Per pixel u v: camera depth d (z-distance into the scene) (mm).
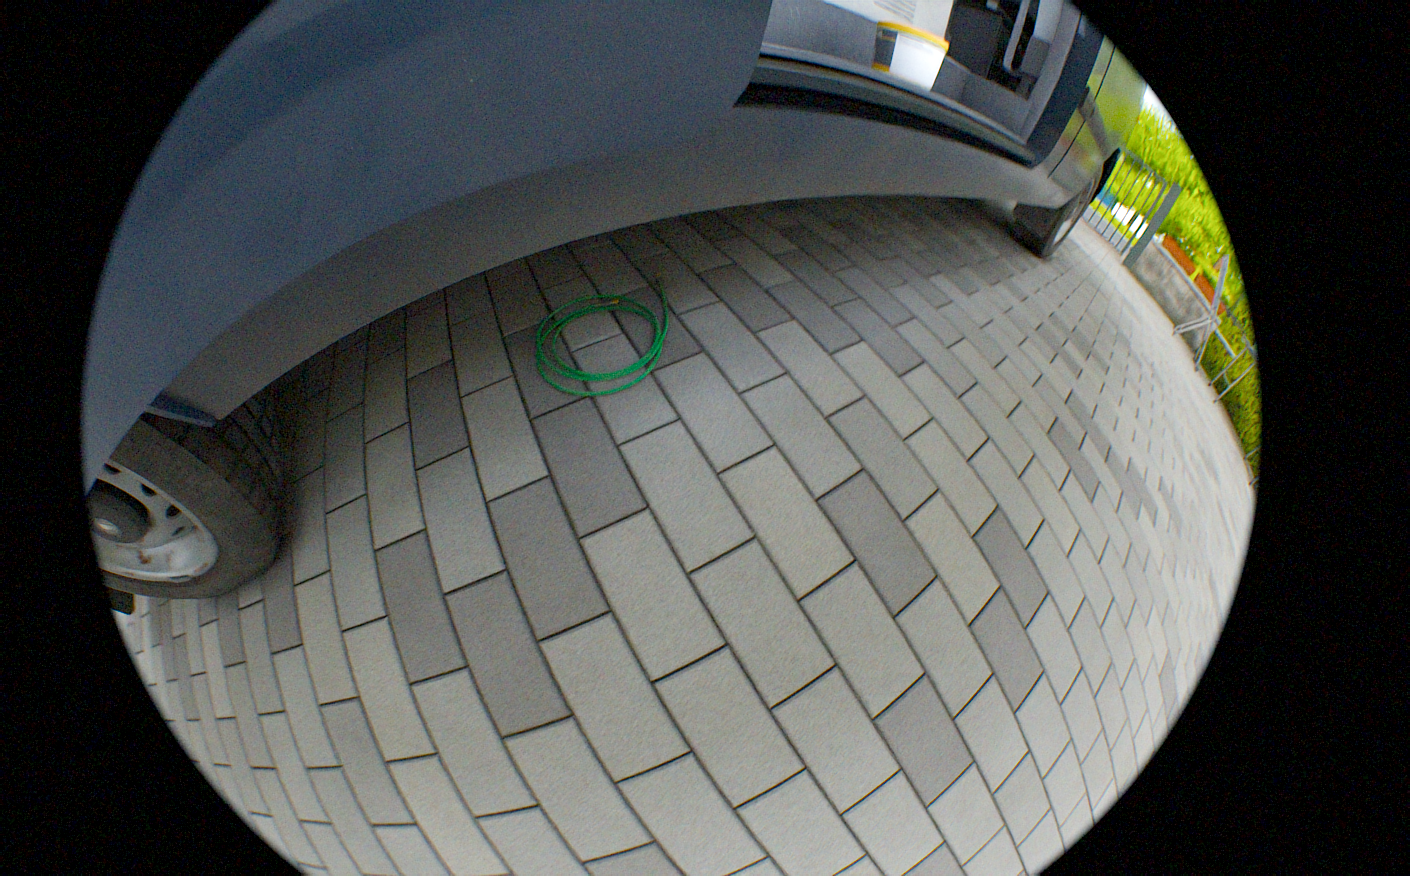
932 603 384
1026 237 1003
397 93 55
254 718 203
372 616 352
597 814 251
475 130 80
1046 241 904
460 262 231
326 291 171
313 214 69
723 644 377
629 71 83
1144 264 1429
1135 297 1246
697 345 604
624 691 339
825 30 287
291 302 156
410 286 220
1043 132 330
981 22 318
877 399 557
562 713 321
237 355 148
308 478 446
